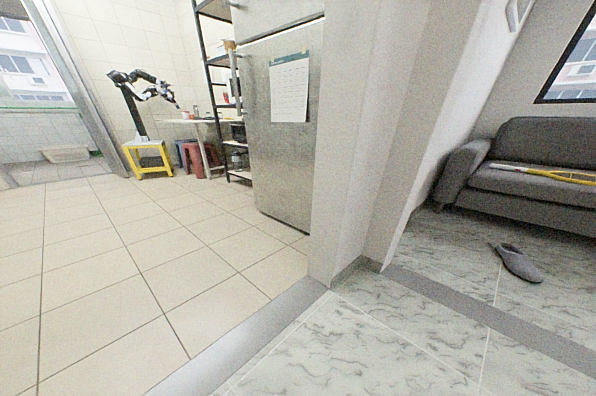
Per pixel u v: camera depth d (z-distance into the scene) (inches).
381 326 27.36
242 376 22.17
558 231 49.24
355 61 16.90
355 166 21.72
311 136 34.19
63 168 104.28
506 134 55.99
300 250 42.42
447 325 27.49
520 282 34.46
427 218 55.25
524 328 27.12
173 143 107.29
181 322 27.87
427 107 21.89
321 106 20.69
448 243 44.71
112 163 89.68
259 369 22.78
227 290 32.88
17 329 26.96
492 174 45.67
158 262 39.01
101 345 25.11
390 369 22.78
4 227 50.83
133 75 79.22
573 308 29.89
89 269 37.26
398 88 21.12
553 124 50.06
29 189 75.88
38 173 95.74
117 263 38.74
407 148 24.84
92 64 77.62
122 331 26.72
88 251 42.08
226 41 53.26
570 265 38.29
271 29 30.92
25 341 25.55
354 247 32.91
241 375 22.26
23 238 46.41
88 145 133.64
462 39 18.21
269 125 39.83
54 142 123.15
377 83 18.11
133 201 65.70
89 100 71.61
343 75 18.00
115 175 92.76
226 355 24.09
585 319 28.30
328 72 18.78
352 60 17.02
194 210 59.70
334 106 19.76
